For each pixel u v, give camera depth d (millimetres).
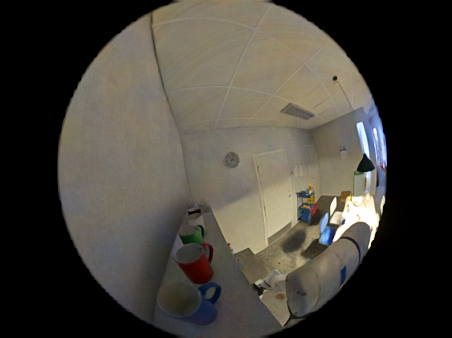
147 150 321
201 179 1530
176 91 636
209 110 1090
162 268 159
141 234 160
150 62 209
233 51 360
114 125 117
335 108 855
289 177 1989
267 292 291
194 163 1528
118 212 109
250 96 937
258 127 1909
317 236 1095
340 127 1280
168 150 668
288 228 1879
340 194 1505
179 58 334
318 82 460
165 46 195
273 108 1237
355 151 839
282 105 1145
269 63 448
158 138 469
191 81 587
